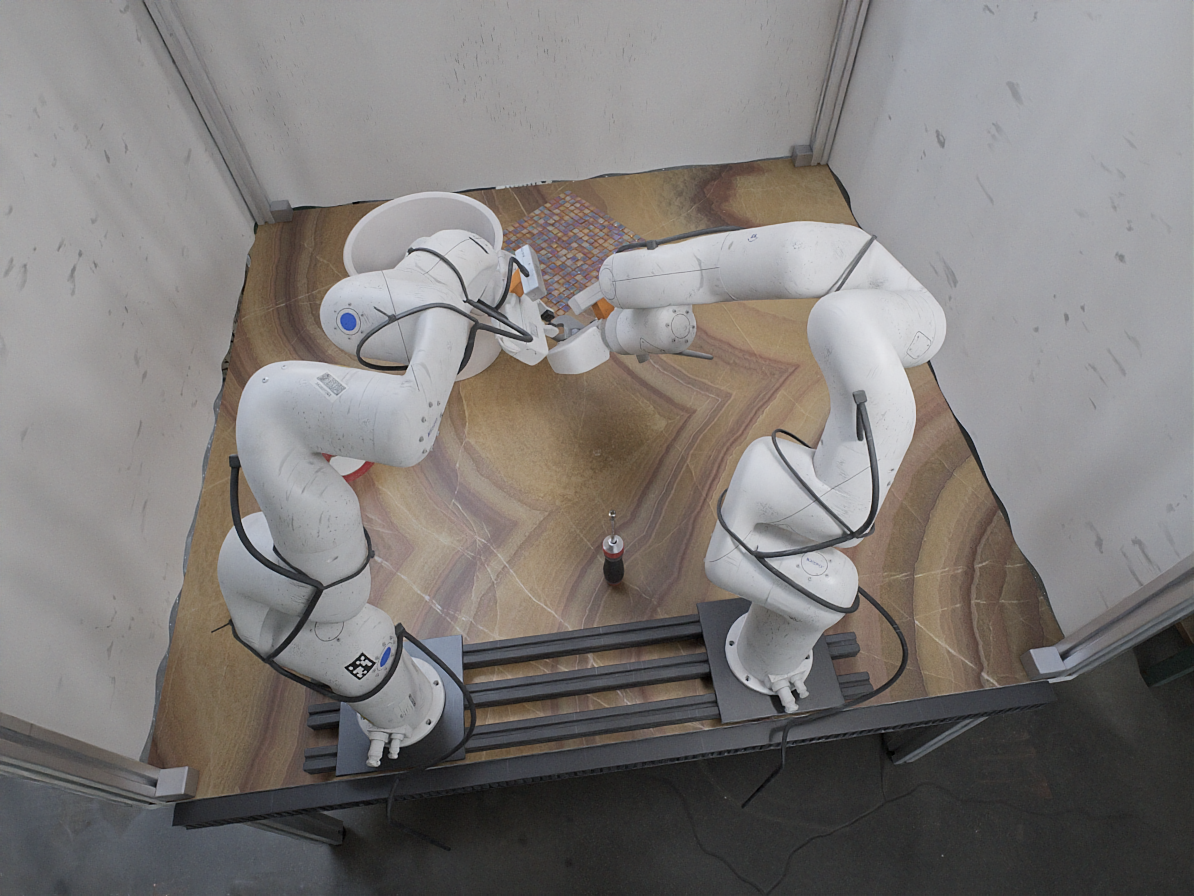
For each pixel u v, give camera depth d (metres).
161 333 1.254
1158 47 0.821
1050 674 1.059
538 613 1.159
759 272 0.813
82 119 1.093
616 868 1.593
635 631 1.111
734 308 1.519
